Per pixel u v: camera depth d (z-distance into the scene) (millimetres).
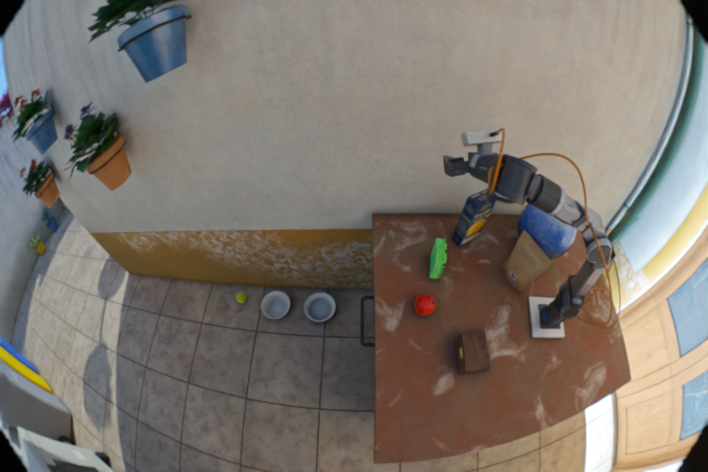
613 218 892
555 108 545
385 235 886
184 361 1166
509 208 907
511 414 470
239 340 1274
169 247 1207
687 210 350
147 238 1148
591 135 578
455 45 470
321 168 804
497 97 565
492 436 442
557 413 430
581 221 329
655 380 429
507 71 497
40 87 290
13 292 1008
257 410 1023
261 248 1169
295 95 604
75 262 1652
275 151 750
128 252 1297
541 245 650
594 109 499
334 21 446
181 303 1416
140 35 262
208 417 967
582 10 263
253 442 905
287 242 1123
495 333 632
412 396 549
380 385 575
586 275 420
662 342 486
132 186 839
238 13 405
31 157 1391
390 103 620
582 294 457
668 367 360
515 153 703
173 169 786
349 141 722
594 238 304
